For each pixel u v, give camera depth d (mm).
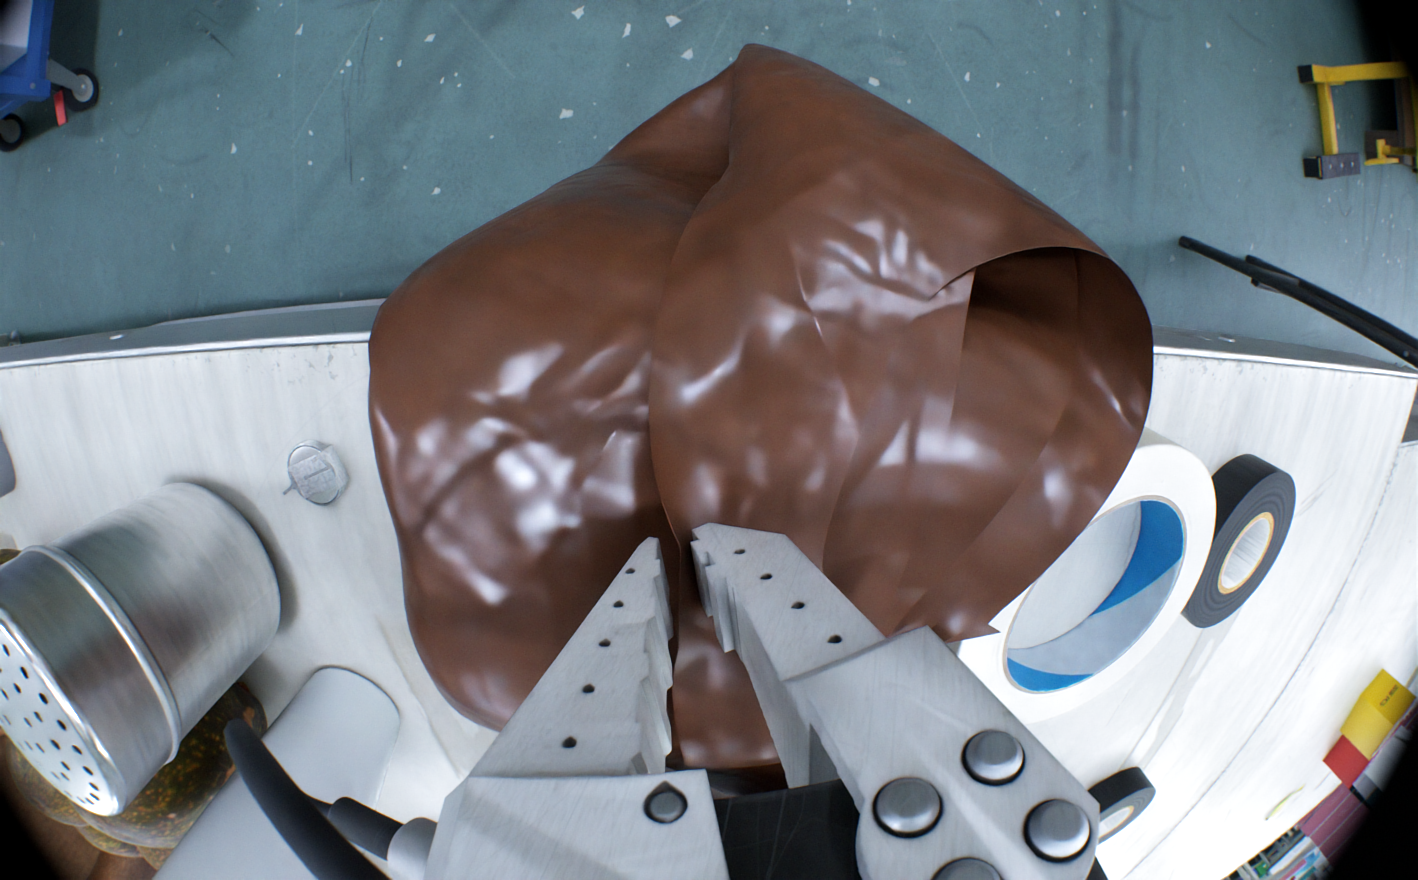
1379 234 810
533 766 56
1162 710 205
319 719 133
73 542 79
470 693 120
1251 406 145
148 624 83
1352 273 852
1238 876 3733
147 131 661
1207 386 141
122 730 64
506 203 780
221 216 739
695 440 116
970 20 700
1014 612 133
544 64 713
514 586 113
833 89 151
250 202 738
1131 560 161
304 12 638
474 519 112
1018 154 777
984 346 123
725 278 126
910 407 120
